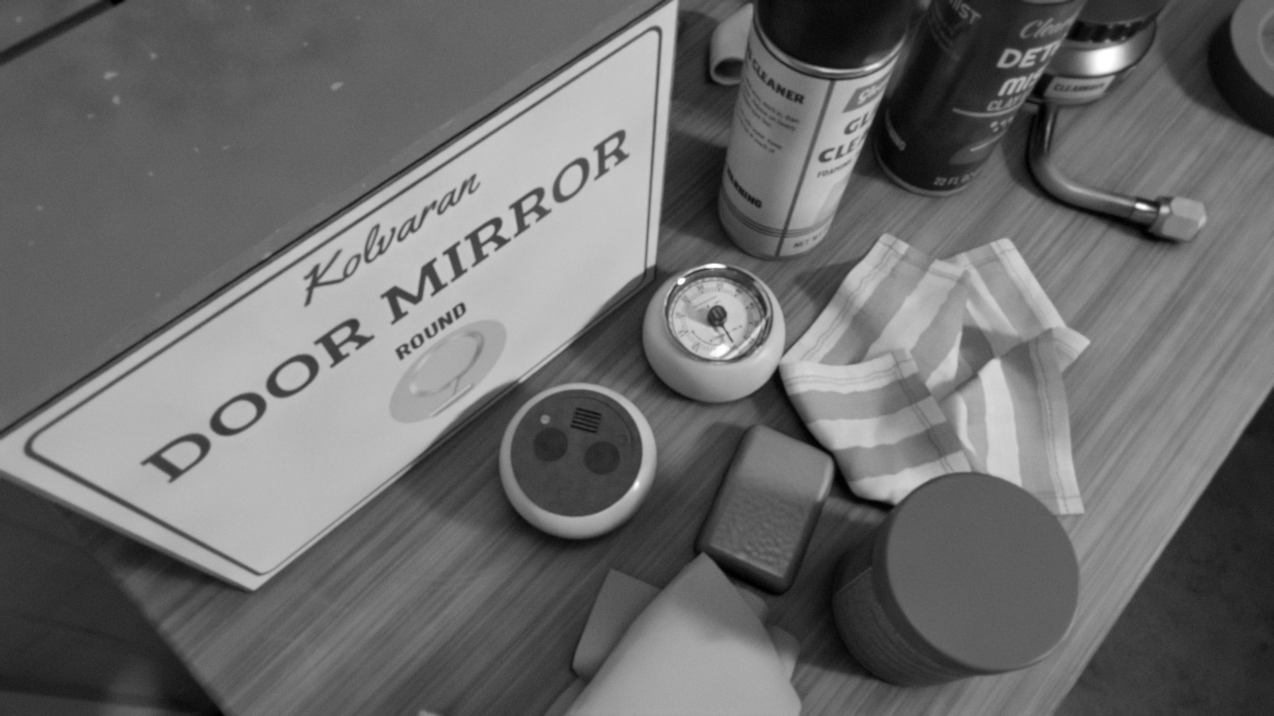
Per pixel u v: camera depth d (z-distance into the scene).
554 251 0.375
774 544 0.411
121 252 0.244
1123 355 0.476
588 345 0.467
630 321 0.473
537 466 0.399
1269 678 1.346
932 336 0.461
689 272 0.445
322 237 0.263
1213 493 1.464
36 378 0.228
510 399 0.452
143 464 0.281
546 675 0.399
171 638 0.399
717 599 0.382
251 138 0.261
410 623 0.405
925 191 0.510
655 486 0.437
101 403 0.247
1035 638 0.319
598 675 0.356
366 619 0.405
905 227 0.505
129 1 0.281
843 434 0.433
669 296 0.439
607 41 0.294
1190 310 0.490
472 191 0.300
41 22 0.276
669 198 0.507
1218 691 1.335
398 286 0.310
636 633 0.367
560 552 0.421
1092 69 0.519
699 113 0.533
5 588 0.767
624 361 0.464
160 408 0.267
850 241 0.500
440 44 0.279
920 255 0.496
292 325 0.283
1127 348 0.478
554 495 0.394
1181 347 0.480
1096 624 0.417
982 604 0.324
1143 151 0.534
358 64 0.274
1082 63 0.517
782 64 0.364
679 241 0.495
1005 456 0.446
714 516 0.416
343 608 0.407
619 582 0.414
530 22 0.284
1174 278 0.498
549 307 0.412
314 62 0.274
